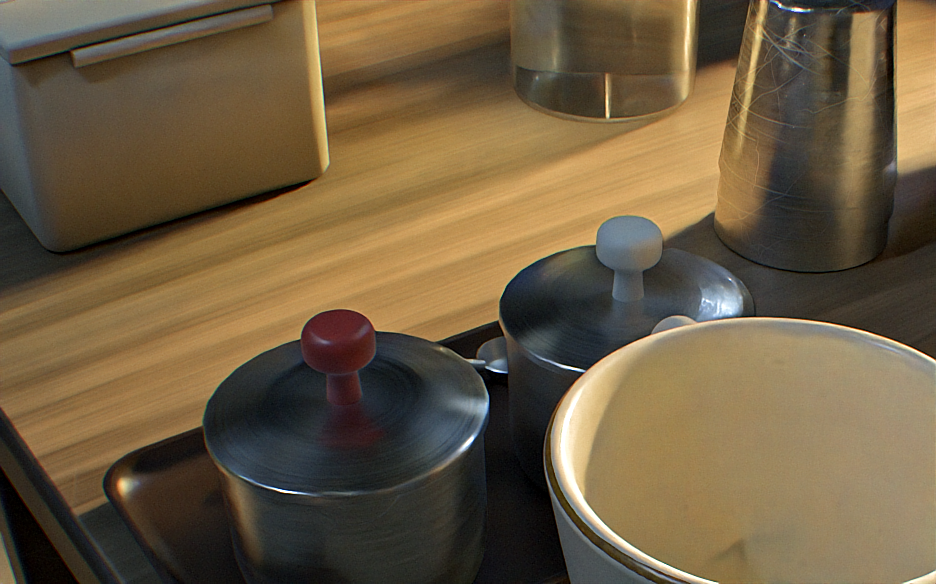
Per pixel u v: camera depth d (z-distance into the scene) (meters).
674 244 0.582
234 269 0.551
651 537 0.330
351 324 0.366
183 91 0.549
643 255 0.411
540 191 0.612
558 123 0.668
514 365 0.424
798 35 0.519
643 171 0.632
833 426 0.327
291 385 0.383
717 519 0.339
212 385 0.489
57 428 0.465
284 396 0.379
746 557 0.345
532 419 0.426
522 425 0.432
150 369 0.495
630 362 0.306
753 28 0.533
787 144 0.540
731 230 0.576
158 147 0.555
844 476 0.331
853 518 0.334
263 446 0.364
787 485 0.336
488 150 0.642
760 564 0.347
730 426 0.328
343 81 0.697
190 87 0.550
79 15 0.518
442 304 0.537
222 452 0.363
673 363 0.314
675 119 0.677
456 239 0.576
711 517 0.338
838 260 0.568
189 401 0.481
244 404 0.377
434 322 0.527
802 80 0.526
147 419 0.472
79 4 0.527
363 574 0.372
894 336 0.536
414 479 0.360
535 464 0.435
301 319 0.524
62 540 0.444
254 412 0.374
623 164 0.637
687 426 0.324
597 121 0.671
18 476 0.469
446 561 0.386
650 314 0.420
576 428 0.289
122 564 0.415
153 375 0.492
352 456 0.362
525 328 0.415
